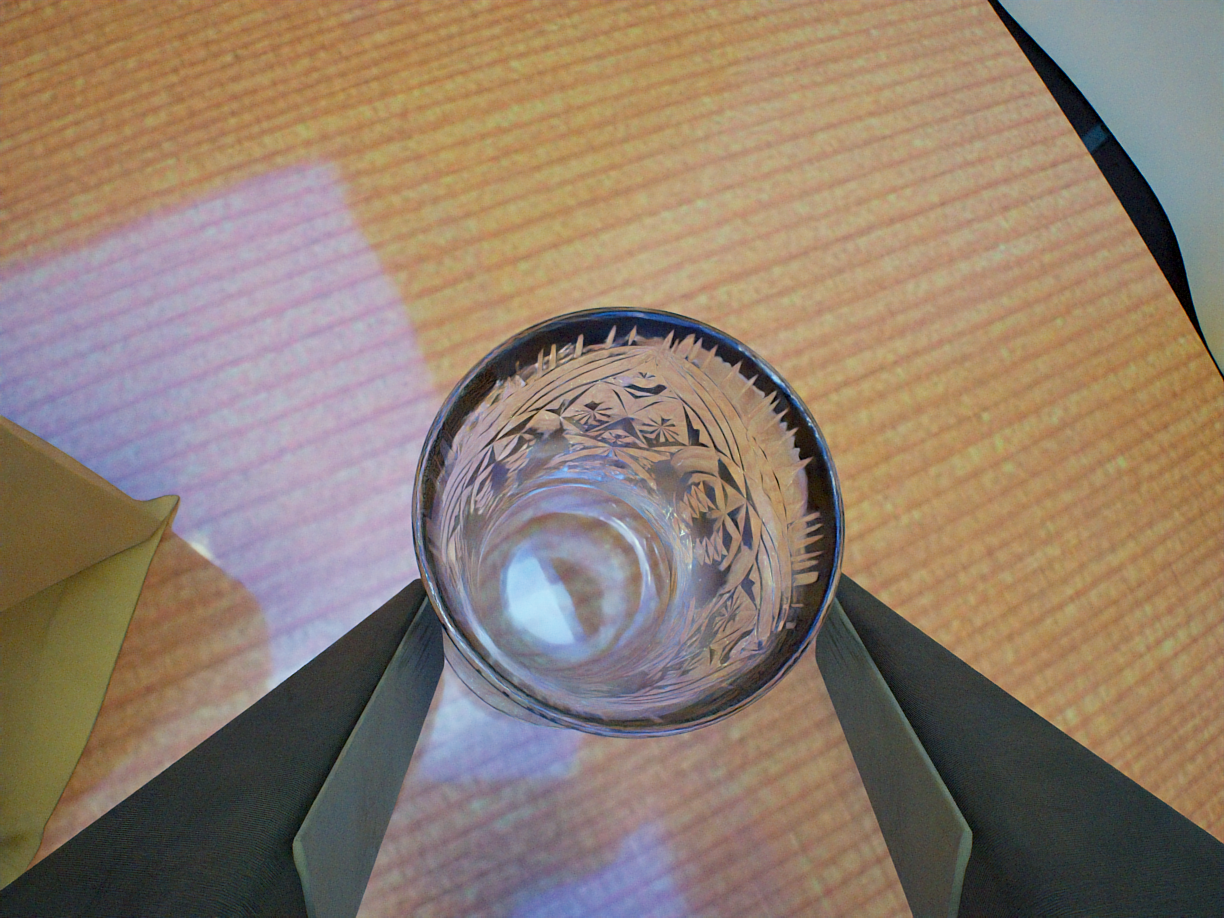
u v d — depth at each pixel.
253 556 0.241
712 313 0.280
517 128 0.286
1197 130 0.294
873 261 0.294
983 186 0.309
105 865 0.088
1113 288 0.308
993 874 0.090
